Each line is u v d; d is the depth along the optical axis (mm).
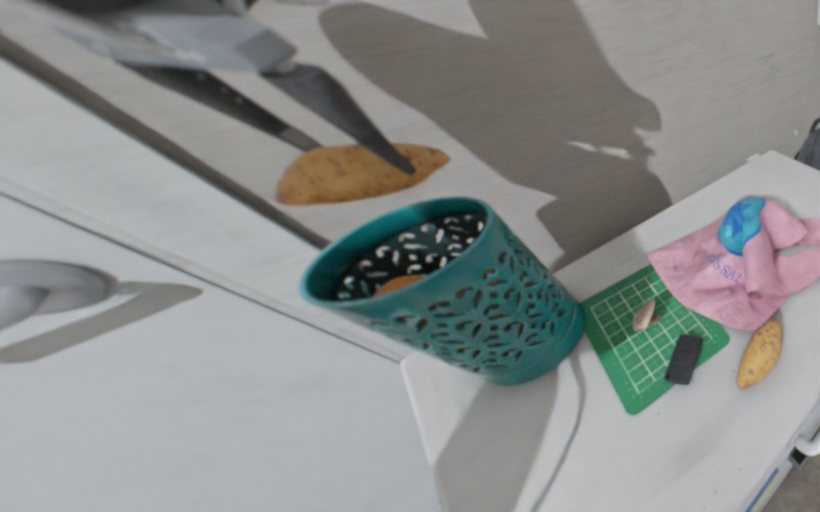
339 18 345
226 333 394
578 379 449
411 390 438
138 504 410
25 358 309
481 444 392
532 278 392
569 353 471
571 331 467
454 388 439
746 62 806
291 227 391
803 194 760
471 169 496
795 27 875
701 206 726
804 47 944
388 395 566
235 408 432
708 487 363
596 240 733
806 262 579
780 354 476
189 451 420
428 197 474
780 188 777
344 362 496
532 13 459
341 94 216
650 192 781
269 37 192
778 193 763
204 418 415
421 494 719
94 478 374
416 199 465
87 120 272
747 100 875
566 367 461
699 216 701
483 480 367
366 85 381
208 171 332
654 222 686
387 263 364
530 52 479
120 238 314
